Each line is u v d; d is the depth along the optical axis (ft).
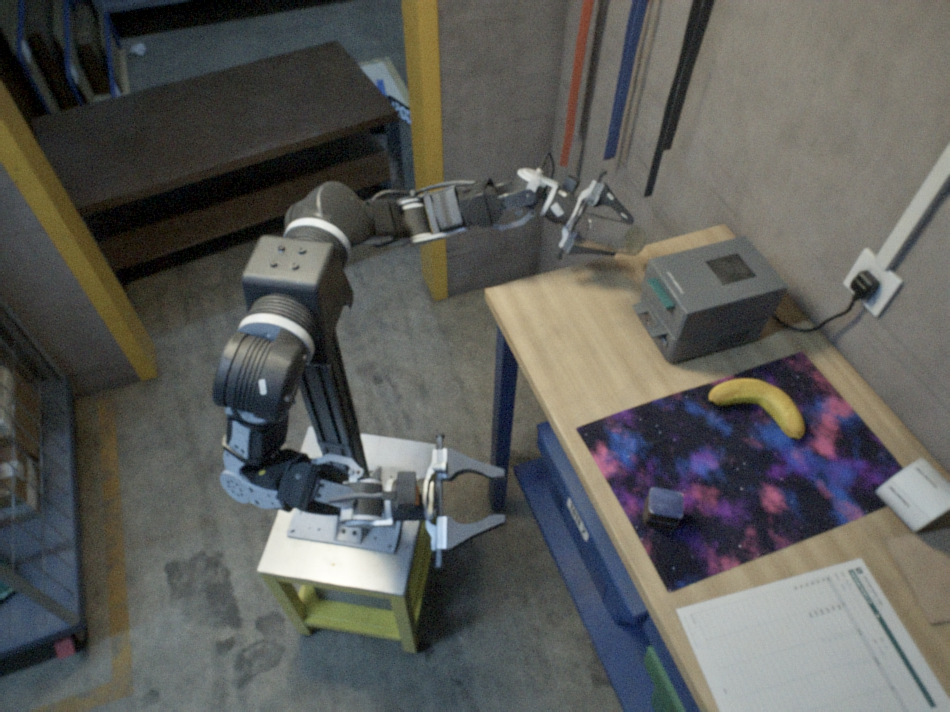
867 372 3.952
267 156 7.909
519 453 7.099
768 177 4.274
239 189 8.863
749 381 3.788
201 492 6.811
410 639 5.504
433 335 8.066
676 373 3.990
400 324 8.168
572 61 6.265
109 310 6.747
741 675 2.985
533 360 4.044
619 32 5.401
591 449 3.671
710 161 4.774
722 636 3.085
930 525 3.419
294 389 2.951
